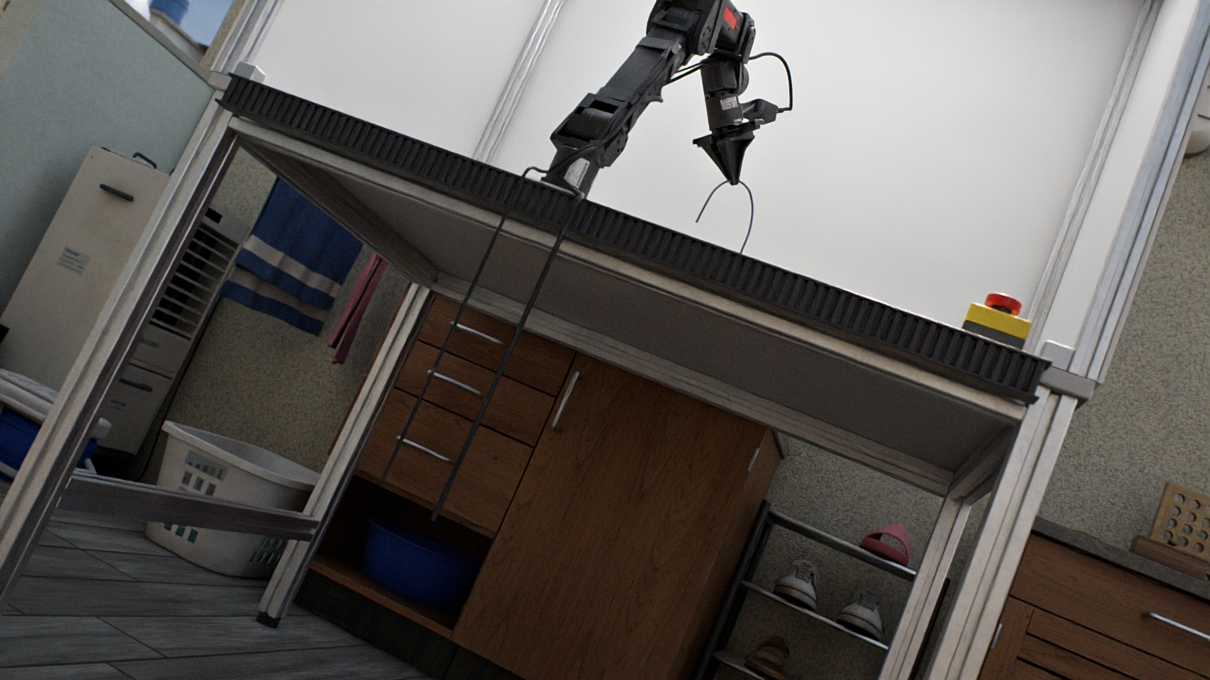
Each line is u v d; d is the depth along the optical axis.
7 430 2.364
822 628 2.561
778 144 2.166
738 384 1.968
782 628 2.580
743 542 2.563
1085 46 2.081
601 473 2.260
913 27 2.168
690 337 1.730
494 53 2.207
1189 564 2.053
